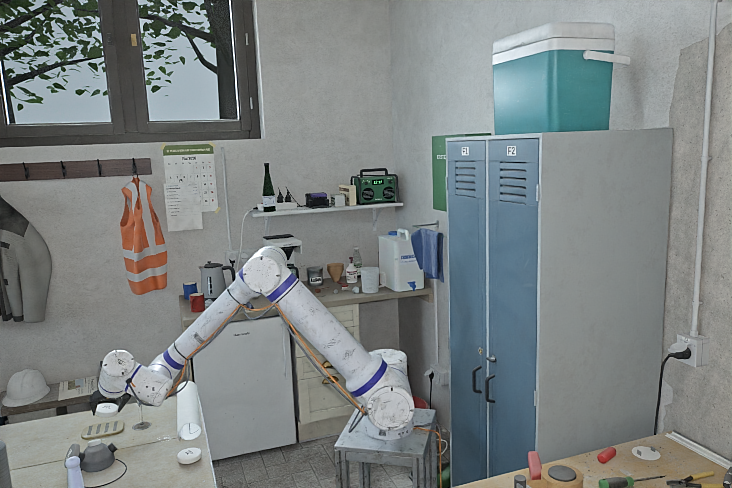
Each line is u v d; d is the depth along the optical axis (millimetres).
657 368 1985
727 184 1708
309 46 3748
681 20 1803
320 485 3111
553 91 1831
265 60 3668
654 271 1916
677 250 1895
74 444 1955
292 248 3567
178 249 3658
